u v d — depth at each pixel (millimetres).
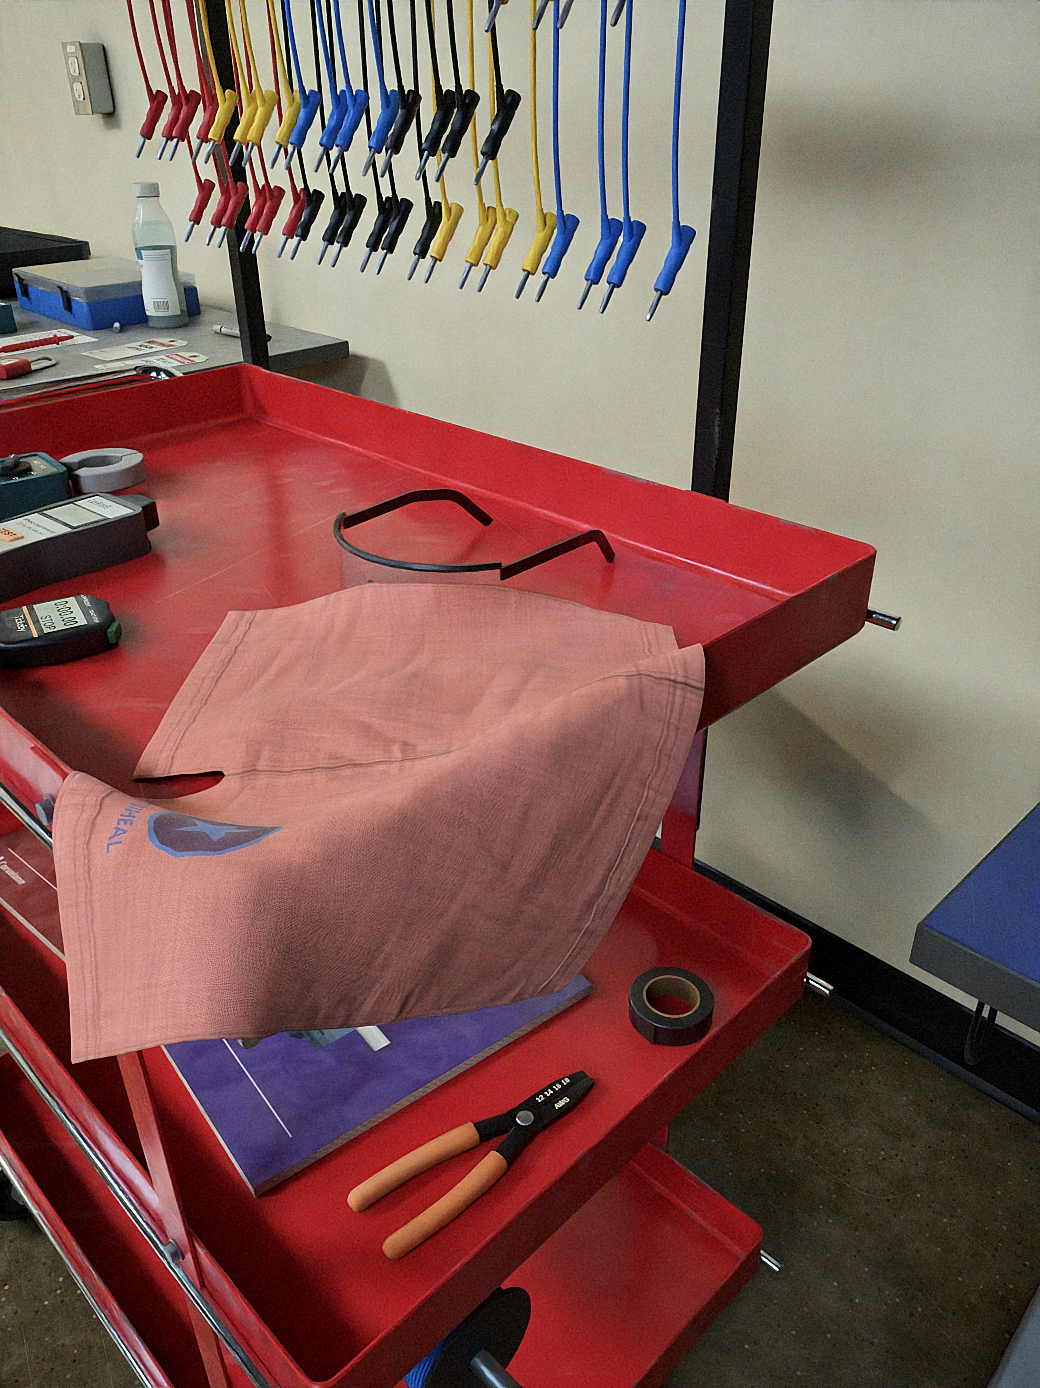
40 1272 1140
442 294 1524
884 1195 1208
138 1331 947
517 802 444
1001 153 950
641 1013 776
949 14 939
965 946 490
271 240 1768
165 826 405
